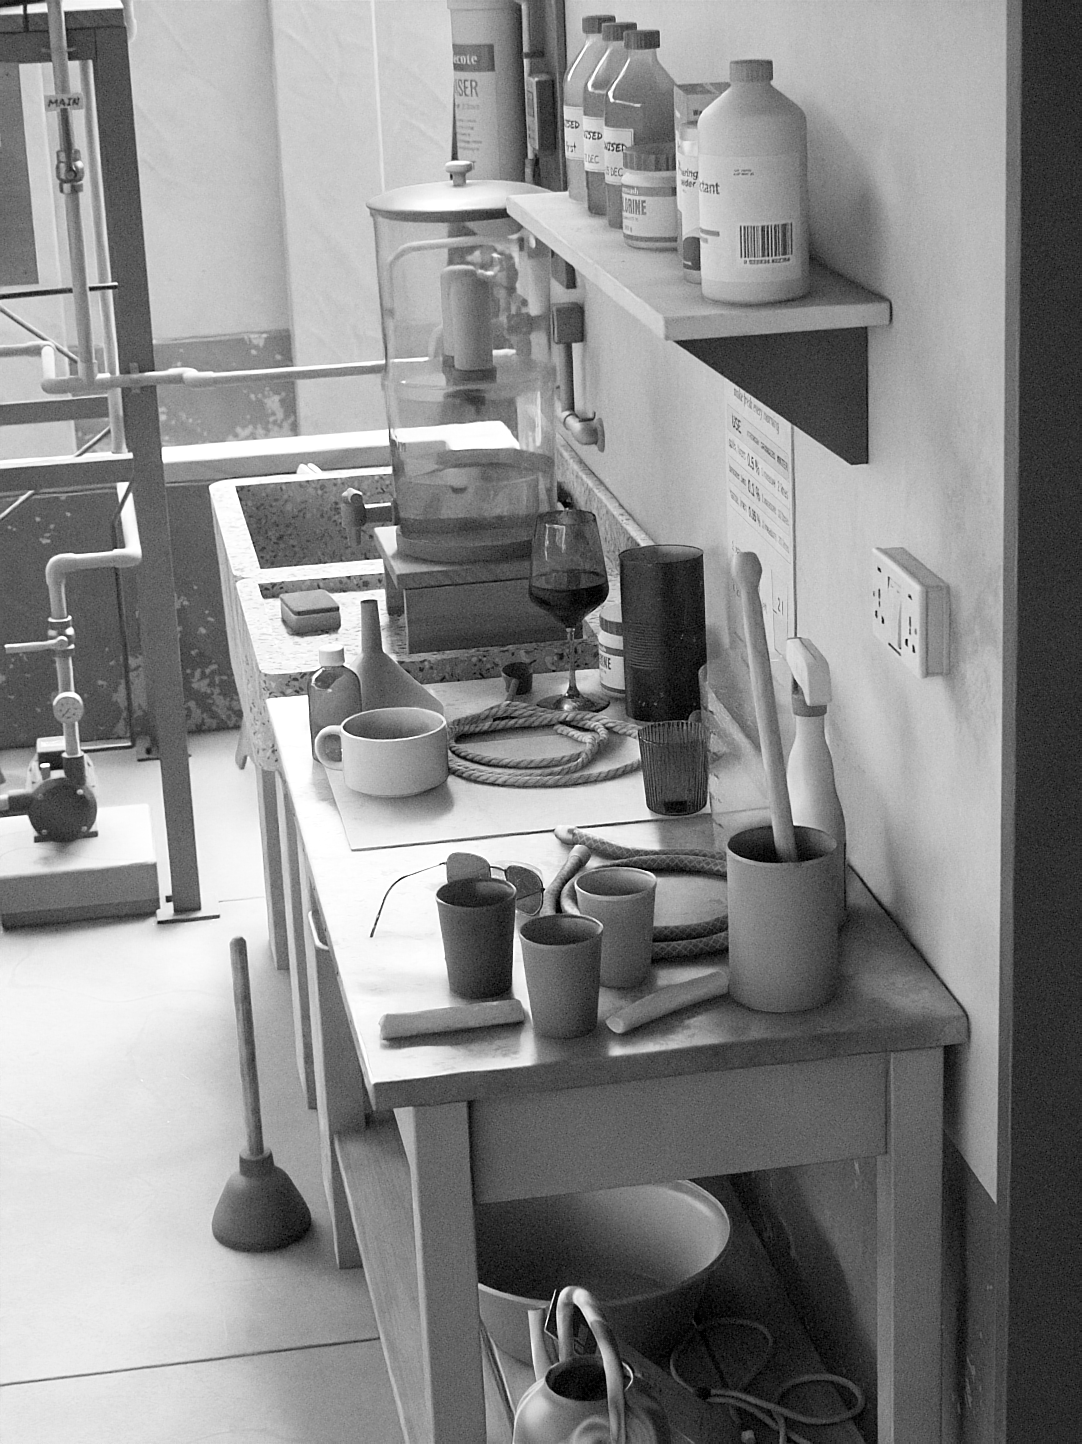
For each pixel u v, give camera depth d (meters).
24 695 5.842
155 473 4.696
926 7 2.388
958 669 2.481
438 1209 2.507
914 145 2.460
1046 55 2.164
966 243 2.345
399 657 3.598
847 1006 2.565
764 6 2.925
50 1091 4.283
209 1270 3.737
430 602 3.632
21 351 4.914
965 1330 2.653
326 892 2.888
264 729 4.091
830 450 2.690
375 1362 3.499
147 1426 3.380
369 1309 3.623
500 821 3.057
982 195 2.292
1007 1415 2.540
